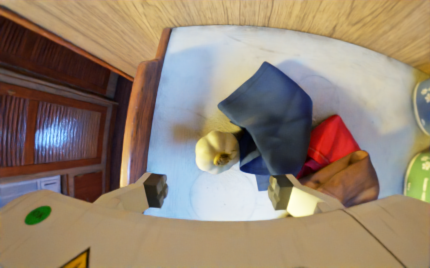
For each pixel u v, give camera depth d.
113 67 0.363
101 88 1.087
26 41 0.434
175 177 0.185
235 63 0.175
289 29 0.163
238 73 0.174
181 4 0.150
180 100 0.188
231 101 0.164
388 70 0.127
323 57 0.151
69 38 0.207
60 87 0.693
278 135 0.125
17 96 0.438
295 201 0.072
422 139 0.109
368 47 0.134
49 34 0.172
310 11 0.122
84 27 0.182
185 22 0.186
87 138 0.966
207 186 0.176
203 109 0.181
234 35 0.176
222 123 0.176
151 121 0.194
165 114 0.192
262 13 0.148
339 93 0.146
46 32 0.165
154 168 0.192
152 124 0.195
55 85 0.656
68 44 0.219
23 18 0.115
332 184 0.111
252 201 0.164
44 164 0.629
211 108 0.179
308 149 0.132
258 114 0.139
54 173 0.708
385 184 0.125
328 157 0.126
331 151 0.125
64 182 0.799
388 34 0.097
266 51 0.167
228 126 0.174
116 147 1.233
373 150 0.133
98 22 0.176
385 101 0.129
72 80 0.809
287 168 0.122
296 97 0.134
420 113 0.102
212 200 0.174
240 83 0.173
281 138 0.125
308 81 0.155
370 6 0.080
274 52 0.165
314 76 0.154
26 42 0.436
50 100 0.635
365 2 0.079
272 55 0.165
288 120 0.125
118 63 0.345
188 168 0.182
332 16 0.116
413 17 0.058
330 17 0.119
